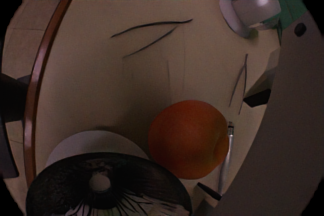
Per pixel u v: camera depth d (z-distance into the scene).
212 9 0.229
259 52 0.290
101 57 0.154
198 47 0.210
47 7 0.767
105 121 0.156
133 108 0.169
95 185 0.147
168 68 0.188
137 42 0.172
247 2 0.182
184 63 0.198
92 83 0.150
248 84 0.261
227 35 0.241
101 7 0.151
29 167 0.113
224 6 0.233
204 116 0.120
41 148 0.123
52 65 0.130
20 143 0.710
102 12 0.152
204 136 0.112
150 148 0.139
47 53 0.128
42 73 0.127
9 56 0.654
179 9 0.198
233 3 0.213
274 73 0.055
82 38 0.144
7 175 0.124
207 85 0.214
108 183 0.154
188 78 0.201
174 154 0.116
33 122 0.121
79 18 0.140
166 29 0.188
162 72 0.185
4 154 0.127
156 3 0.183
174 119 0.124
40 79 0.125
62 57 0.135
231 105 0.236
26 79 0.735
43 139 0.125
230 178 0.239
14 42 0.664
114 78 0.160
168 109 0.140
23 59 0.721
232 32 0.248
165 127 0.124
